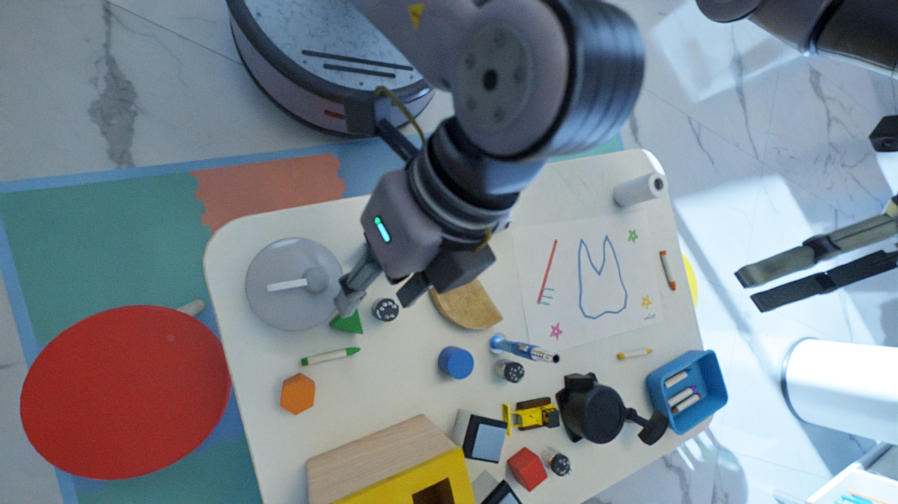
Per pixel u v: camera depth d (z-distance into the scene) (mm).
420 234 210
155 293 858
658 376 664
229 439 888
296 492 477
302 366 489
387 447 460
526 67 137
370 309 524
